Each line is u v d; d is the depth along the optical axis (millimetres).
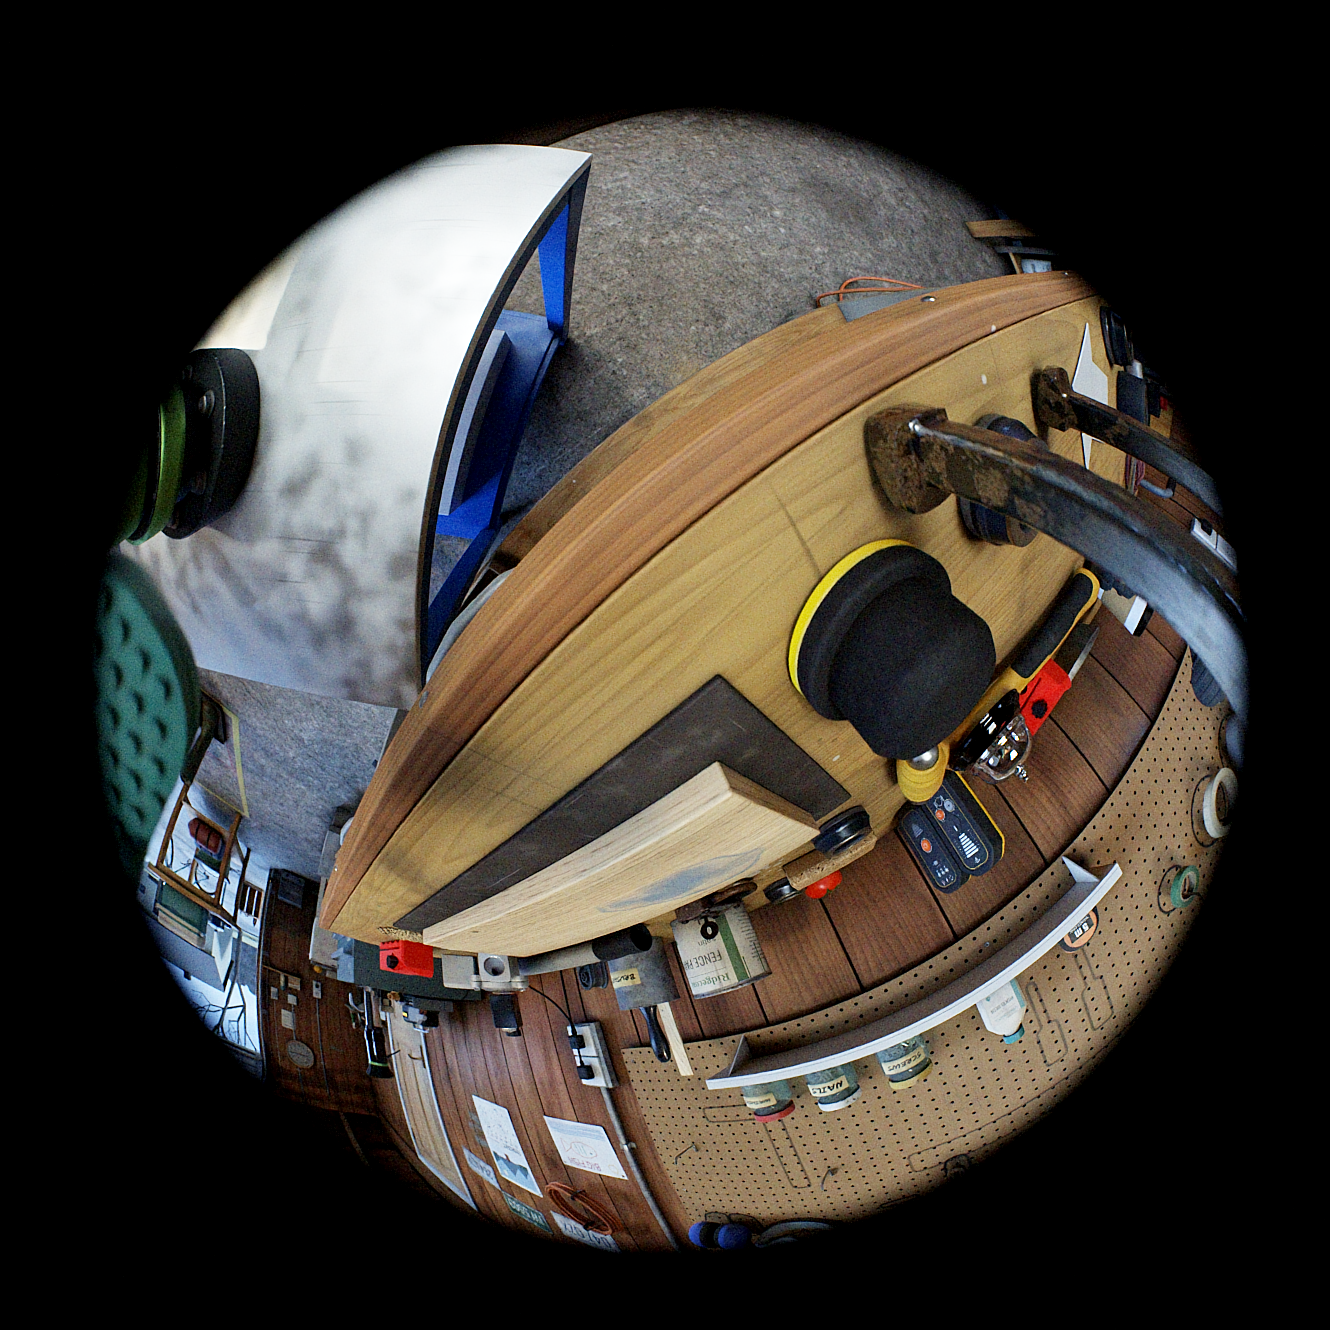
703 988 322
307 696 886
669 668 119
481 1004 753
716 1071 348
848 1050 231
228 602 147
